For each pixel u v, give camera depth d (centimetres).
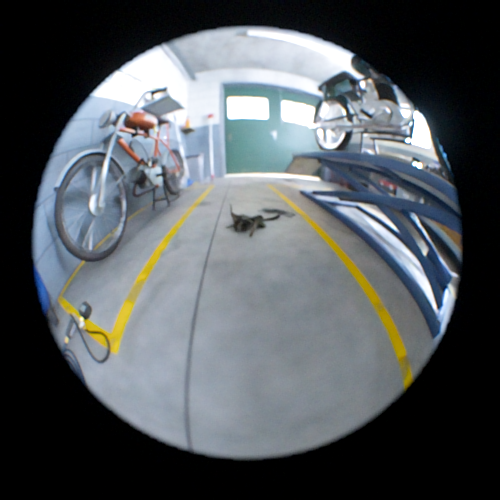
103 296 26.8
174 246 53.6
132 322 23.2
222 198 114.5
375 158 33.9
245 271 41.7
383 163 30.4
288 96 178.4
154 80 46.5
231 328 26.4
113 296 28.3
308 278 38.1
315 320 26.5
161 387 11.8
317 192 105.3
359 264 41.0
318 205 100.3
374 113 25.4
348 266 40.7
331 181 277.1
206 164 253.6
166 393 11.0
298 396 12.1
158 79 51.0
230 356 20.8
